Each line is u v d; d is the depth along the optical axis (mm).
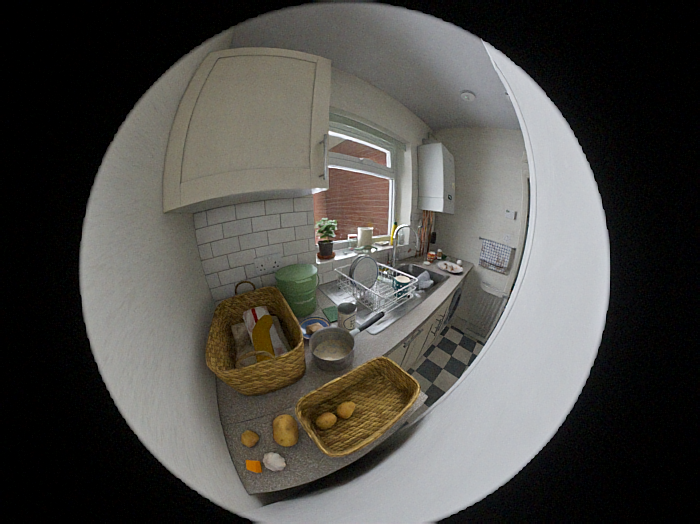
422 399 303
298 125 353
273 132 322
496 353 116
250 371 263
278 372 318
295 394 339
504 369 69
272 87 227
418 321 638
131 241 80
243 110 227
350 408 281
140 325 84
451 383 961
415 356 1054
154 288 159
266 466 103
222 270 611
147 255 140
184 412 87
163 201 188
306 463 146
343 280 1046
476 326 1400
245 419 223
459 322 1612
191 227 432
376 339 559
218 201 368
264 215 666
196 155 211
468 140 938
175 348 179
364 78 560
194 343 286
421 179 1239
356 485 68
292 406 301
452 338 1500
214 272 585
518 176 636
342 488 71
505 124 417
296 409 240
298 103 310
